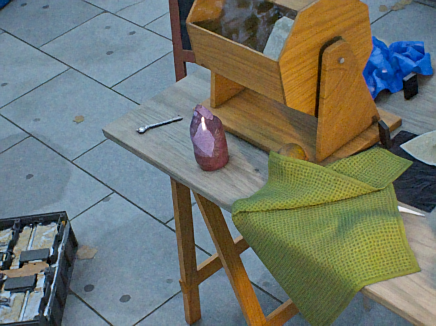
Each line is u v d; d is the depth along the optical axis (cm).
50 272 303.7
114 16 464.9
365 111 221.1
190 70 412.1
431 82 237.0
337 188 207.4
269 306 294.7
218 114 240.6
